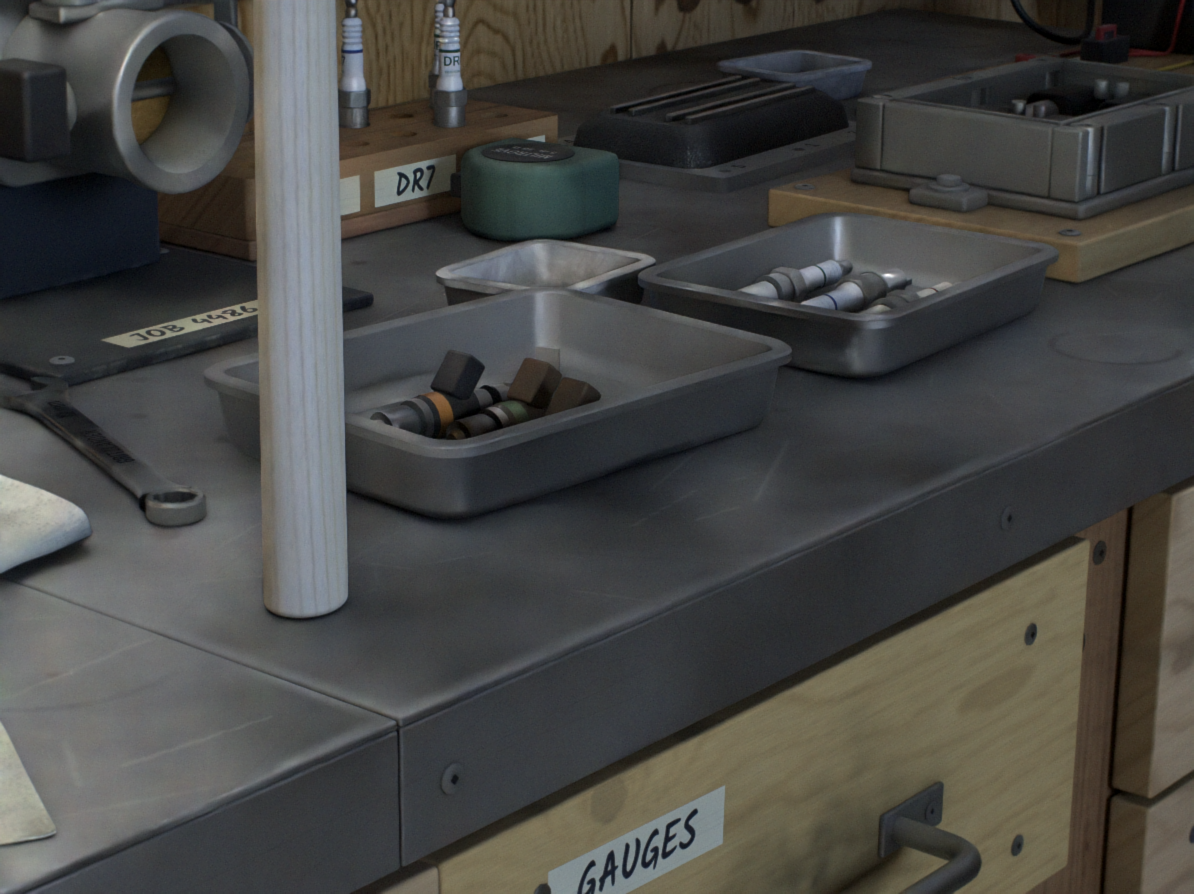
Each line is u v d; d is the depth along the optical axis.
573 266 1.139
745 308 1.036
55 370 1.005
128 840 0.640
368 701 0.720
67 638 0.762
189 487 0.873
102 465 0.903
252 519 0.862
